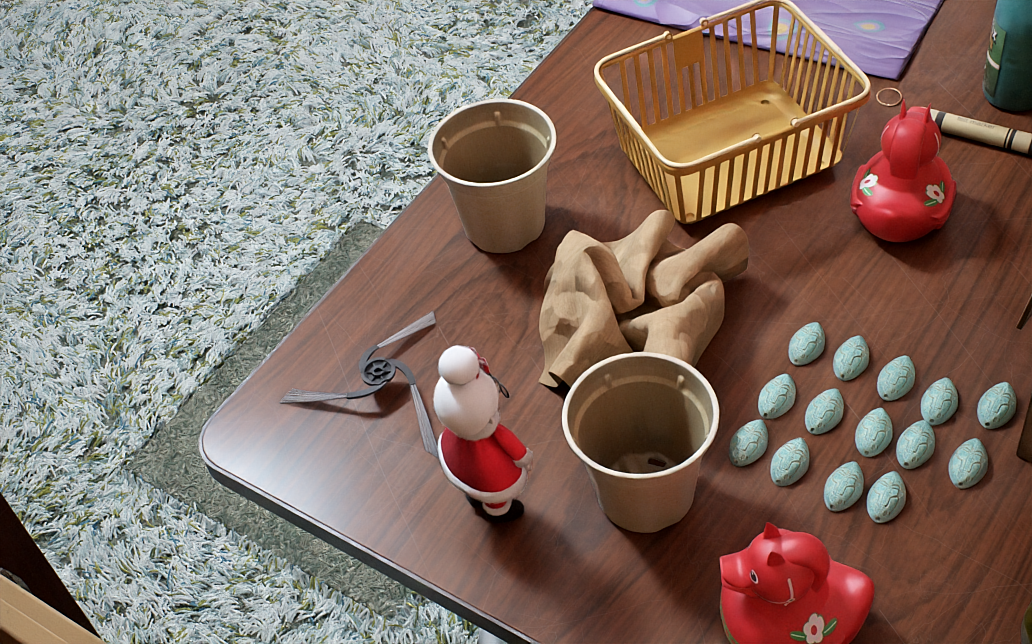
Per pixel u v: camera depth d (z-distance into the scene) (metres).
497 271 1.037
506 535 0.885
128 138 2.383
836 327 0.964
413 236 1.072
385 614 1.708
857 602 0.781
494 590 0.860
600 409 0.872
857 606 0.781
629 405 0.882
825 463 0.892
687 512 0.880
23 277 2.188
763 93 1.125
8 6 2.691
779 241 1.023
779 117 1.107
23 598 0.319
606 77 1.170
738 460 0.895
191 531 1.831
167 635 1.736
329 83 2.413
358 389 0.978
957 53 1.136
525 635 0.838
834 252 1.010
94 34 2.604
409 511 0.906
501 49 2.422
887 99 1.110
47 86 2.500
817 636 0.777
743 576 0.768
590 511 0.889
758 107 1.117
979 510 0.856
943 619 0.812
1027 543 0.837
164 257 2.189
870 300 0.976
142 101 2.446
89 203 2.295
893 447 0.894
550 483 0.907
